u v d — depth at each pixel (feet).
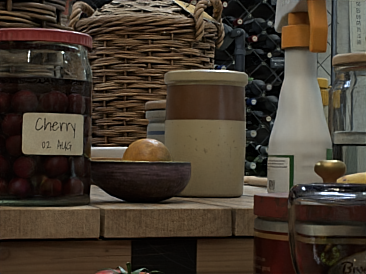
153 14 4.976
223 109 2.840
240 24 13.400
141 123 4.895
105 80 4.956
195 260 2.285
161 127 3.293
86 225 2.186
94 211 2.193
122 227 2.212
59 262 2.179
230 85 2.857
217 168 2.832
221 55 14.364
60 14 2.834
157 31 4.916
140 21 4.884
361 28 15.300
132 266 2.235
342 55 3.572
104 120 4.951
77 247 2.193
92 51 5.033
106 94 4.932
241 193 2.908
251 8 14.532
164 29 4.901
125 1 5.113
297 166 2.505
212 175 2.829
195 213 2.270
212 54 5.188
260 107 14.126
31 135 2.195
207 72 2.826
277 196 1.953
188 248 2.280
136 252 2.238
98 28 4.960
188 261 2.279
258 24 13.726
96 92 4.990
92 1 13.736
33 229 2.147
